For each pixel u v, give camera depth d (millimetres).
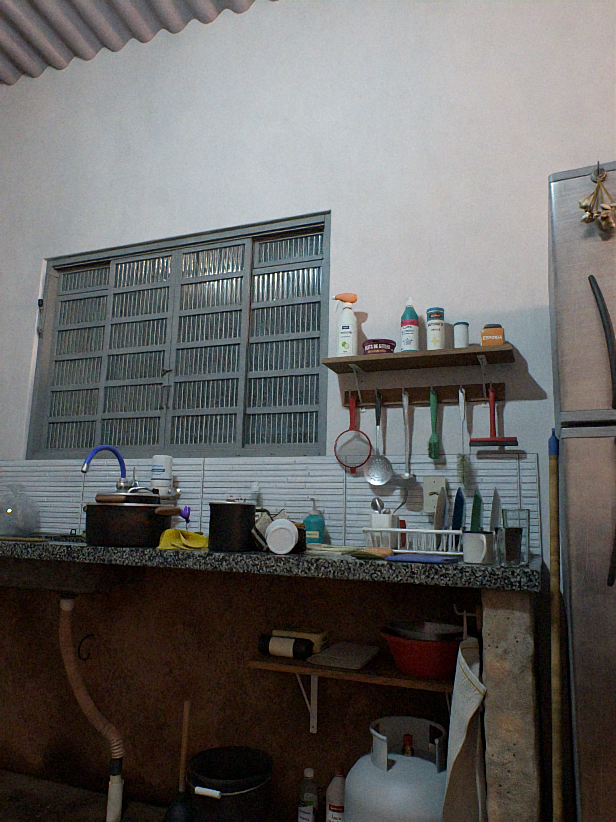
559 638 1392
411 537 1995
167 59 2874
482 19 2304
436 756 1635
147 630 2363
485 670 1424
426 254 2220
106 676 2401
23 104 3201
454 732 1452
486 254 2138
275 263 2537
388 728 1809
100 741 2356
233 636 2228
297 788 2049
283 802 2057
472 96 2264
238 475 2337
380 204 2325
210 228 2604
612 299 1237
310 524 2089
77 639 2481
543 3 2225
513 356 1962
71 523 2593
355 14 2523
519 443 1985
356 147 2409
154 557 1770
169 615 2339
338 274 2339
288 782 2062
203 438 2492
